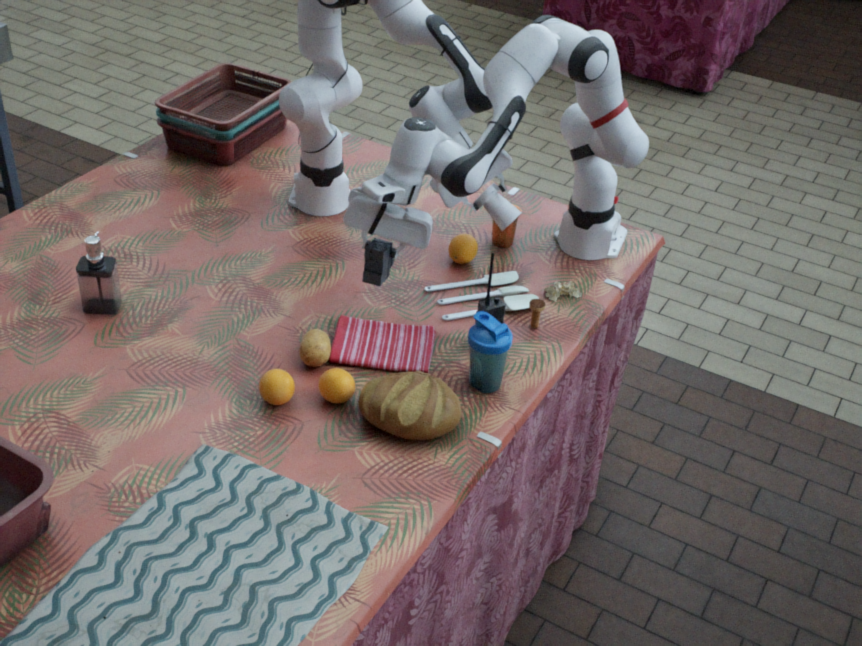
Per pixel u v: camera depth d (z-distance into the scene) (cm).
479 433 228.2
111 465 214.2
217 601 188.8
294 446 221.8
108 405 228.5
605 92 256.3
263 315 257.9
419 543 202.8
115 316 253.9
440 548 215.0
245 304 261.1
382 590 193.2
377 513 208.0
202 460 216.7
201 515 204.8
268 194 304.6
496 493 238.8
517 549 271.2
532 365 248.5
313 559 197.7
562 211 307.0
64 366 238.0
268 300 263.0
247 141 319.9
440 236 292.0
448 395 225.4
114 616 185.0
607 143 264.8
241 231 287.8
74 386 232.8
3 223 283.5
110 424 223.8
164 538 199.7
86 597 187.9
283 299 263.7
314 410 231.2
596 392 294.1
